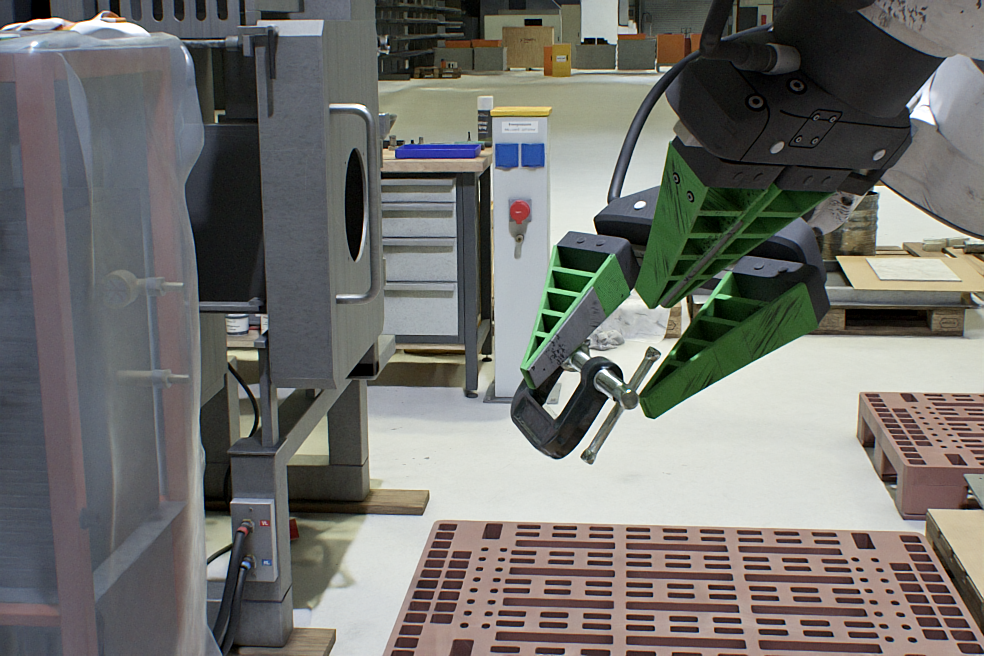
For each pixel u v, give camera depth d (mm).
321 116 2744
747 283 607
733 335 580
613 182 719
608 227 674
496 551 3209
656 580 3033
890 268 6493
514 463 4362
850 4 464
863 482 4150
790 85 487
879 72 483
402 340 5114
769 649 2738
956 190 686
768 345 590
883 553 3175
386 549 3653
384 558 3591
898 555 3162
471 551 3212
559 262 679
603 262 665
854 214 6913
